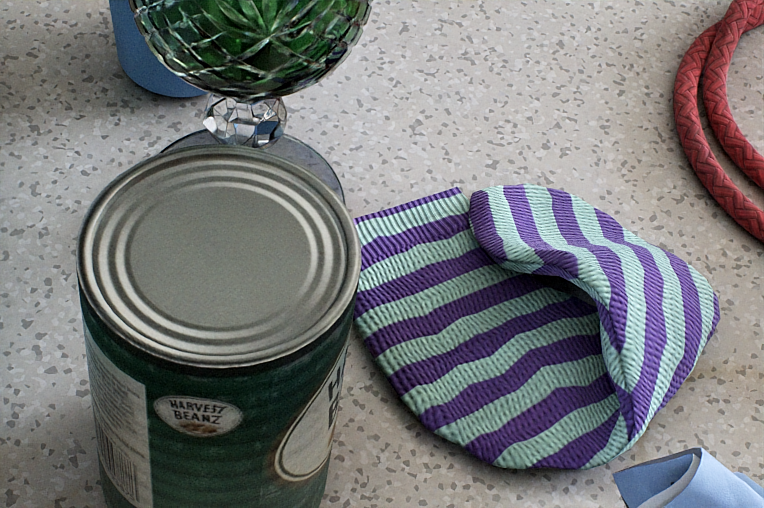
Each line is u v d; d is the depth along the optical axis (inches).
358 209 19.43
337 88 20.93
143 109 20.22
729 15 21.99
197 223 13.43
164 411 13.01
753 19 22.56
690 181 20.48
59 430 16.66
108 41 21.05
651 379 16.82
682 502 14.27
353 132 20.38
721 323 18.83
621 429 16.74
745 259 19.62
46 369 17.19
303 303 12.95
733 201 19.86
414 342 17.67
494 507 16.63
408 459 16.93
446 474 16.85
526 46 22.01
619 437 16.74
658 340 17.09
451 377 17.37
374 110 20.72
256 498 14.47
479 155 20.36
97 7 21.50
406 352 17.54
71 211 18.85
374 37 21.75
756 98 21.81
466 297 18.21
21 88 20.22
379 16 22.08
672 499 14.47
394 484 16.69
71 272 18.19
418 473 16.82
